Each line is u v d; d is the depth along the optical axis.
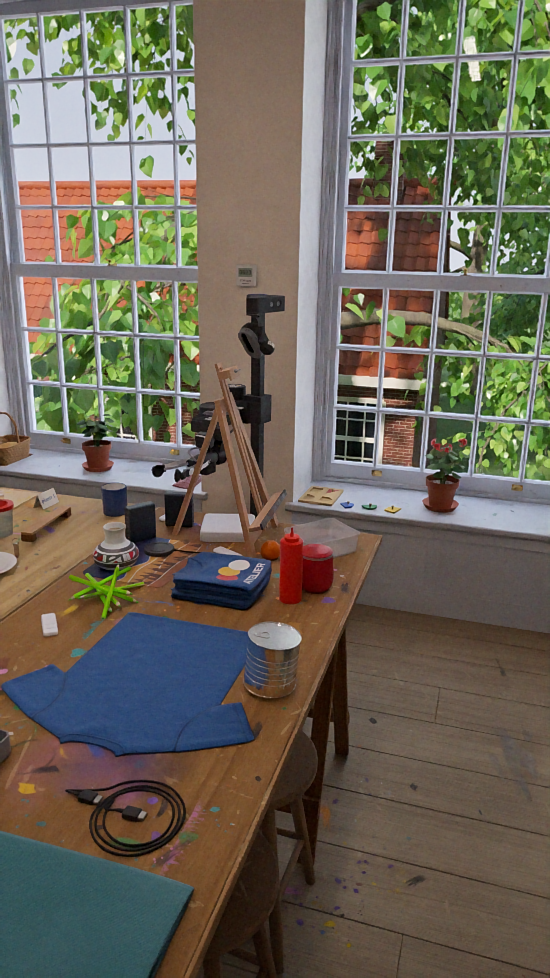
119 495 2.236
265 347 2.275
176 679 1.406
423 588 3.172
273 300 2.335
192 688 1.379
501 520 3.080
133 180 3.484
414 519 3.077
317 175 3.047
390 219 3.190
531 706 2.569
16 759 1.186
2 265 3.728
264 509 2.034
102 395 3.853
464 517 3.106
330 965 1.625
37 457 3.862
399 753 2.316
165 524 2.181
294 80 2.722
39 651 1.502
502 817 2.061
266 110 2.783
